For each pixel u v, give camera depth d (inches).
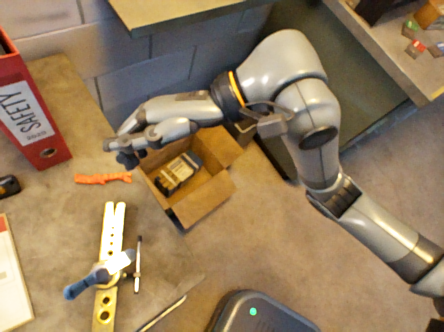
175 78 46.57
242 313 42.79
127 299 21.99
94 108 27.49
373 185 72.68
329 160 14.54
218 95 12.58
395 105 36.52
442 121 91.20
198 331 48.99
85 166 25.10
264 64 11.75
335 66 40.76
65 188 23.92
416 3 40.05
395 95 35.93
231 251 56.08
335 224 65.02
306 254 60.17
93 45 31.29
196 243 54.84
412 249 18.94
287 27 44.16
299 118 11.04
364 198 21.41
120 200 24.79
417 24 38.30
